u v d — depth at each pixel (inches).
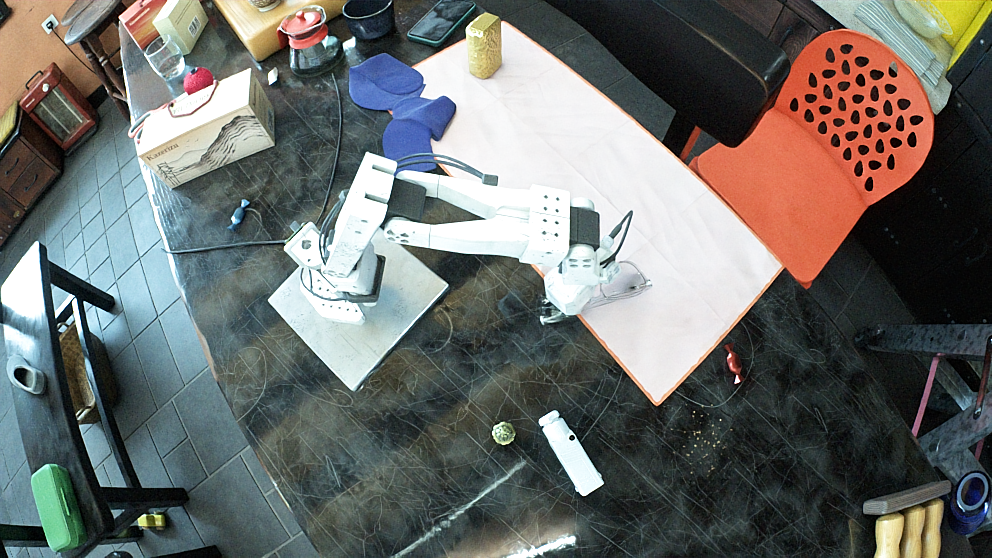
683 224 22.48
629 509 17.63
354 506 17.78
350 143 24.71
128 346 50.10
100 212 58.55
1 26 35.41
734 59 20.40
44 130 55.81
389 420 19.20
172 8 25.65
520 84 26.06
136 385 47.99
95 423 45.78
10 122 45.16
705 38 21.03
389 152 24.24
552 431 18.05
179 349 49.93
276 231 22.72
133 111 27.39
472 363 20.11
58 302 52.51
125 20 27.30
